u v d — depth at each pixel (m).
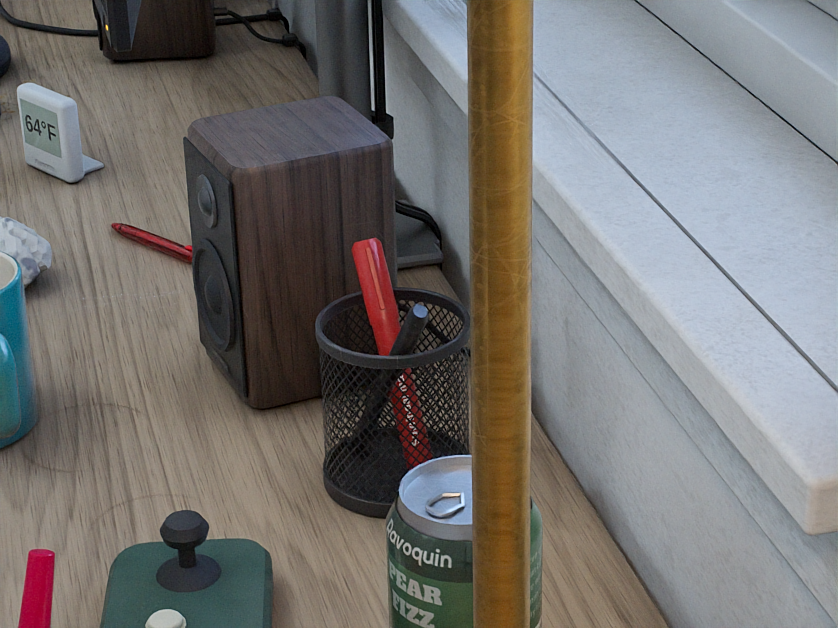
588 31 1.105
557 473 1.021
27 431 1.067
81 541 0.972
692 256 0.824
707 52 1.055
